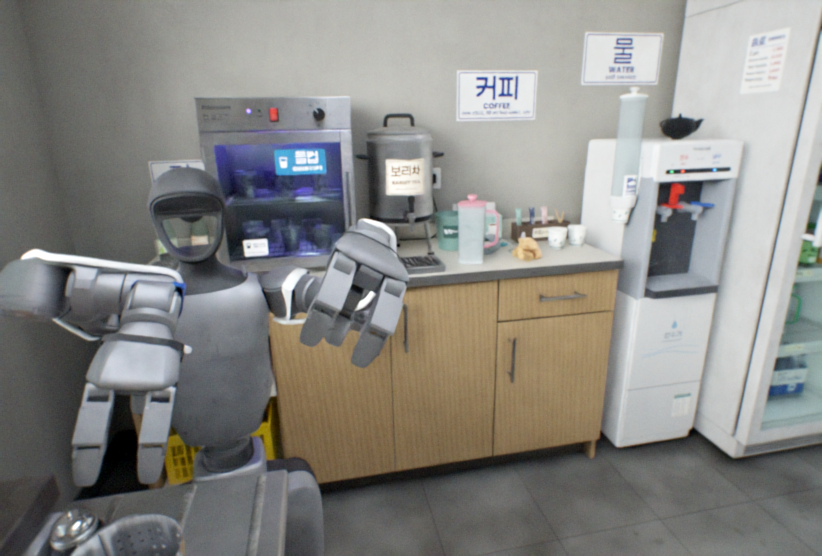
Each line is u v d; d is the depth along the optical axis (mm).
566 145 2109
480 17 1884
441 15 1853
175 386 507
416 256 1698
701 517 1677
